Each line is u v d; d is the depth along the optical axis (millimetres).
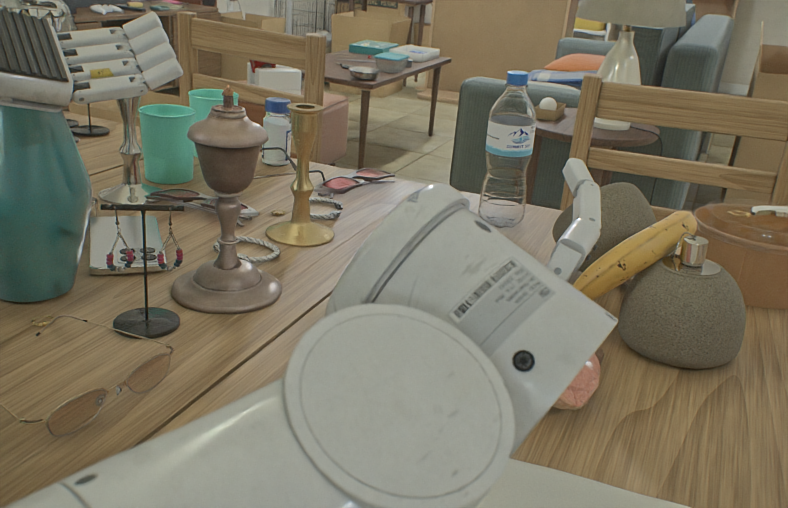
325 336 268
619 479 597
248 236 986
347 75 3837
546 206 3151
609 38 6950
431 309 308
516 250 328
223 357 713
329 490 234
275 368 701
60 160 740
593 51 4562
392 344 274
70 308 777
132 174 1069
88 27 4312
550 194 3114
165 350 717
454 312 306
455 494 243
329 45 5891
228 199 792
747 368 774
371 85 3689
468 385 272
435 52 4533
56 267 772
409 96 5838
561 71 3944
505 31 5738
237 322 776
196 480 224
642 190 2977
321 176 1243
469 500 244
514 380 299
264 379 683
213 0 5573
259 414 245
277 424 243
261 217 1052
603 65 2617
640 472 608
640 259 765
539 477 579
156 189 1099
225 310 788
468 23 5821
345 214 1089
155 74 658
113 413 624
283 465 234
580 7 2563
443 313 307
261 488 228
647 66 3008
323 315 802
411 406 259
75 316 763
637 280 778
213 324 769
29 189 723
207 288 805
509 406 271
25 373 668
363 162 3896
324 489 234
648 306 754
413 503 238
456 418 261
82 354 701
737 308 746
